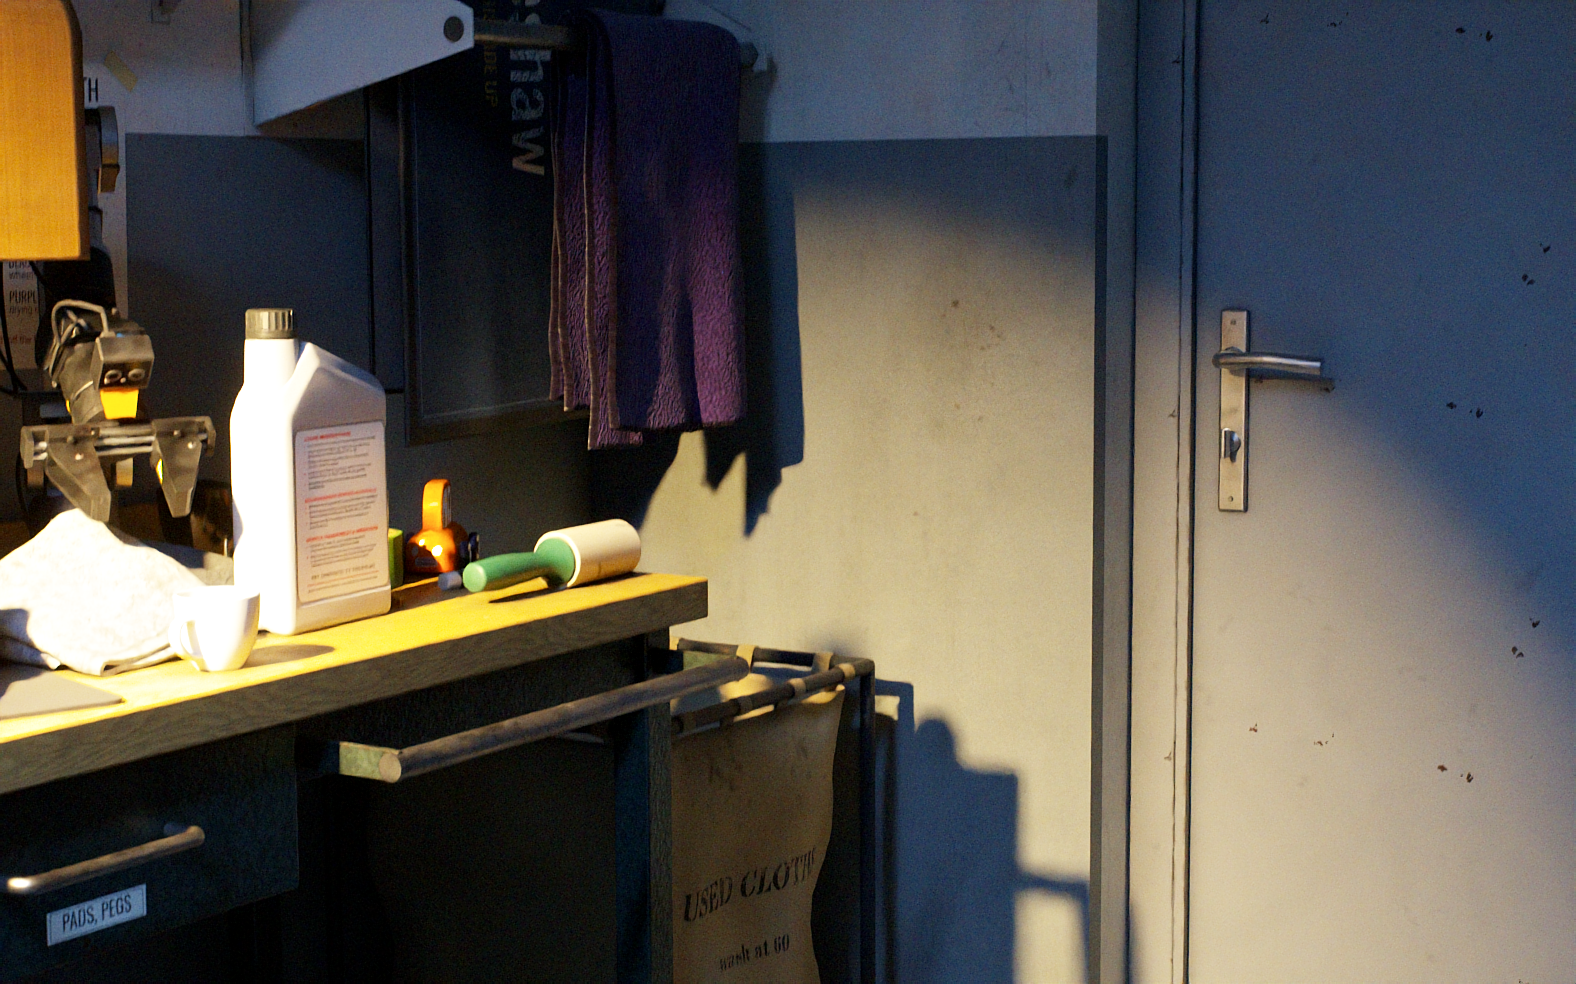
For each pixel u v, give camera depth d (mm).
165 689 1807
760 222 3027
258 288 2674
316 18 2587
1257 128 2800
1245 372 2828
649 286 2742
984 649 2921
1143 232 2870
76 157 2037
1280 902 2877
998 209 2854
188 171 2579
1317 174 2768
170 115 2554
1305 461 2808
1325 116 2757
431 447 2929
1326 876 2844
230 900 1861
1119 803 2936
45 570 1965
